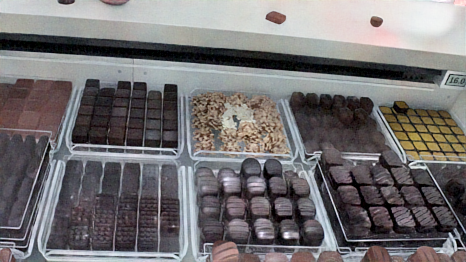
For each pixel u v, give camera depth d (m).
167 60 0.789
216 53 0.775
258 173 0.641
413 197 0.608
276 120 0.779
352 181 0.635
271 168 0.647
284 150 0.723
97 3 0.757
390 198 0.603
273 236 0.555
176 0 0.813
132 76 0.807
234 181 0.614
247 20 0.788
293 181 0.635
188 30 0.739
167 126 0.703
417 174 0.653
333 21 0.846
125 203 0.568
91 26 0.716
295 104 0.815
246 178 0.645
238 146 0.710
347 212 0.574
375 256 0.497
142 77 0.801
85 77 0.789
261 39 0.763
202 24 0.749
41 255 0.525
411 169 0.664
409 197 0.612
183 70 0.797
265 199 0.597
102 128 0.675
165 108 0.740
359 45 0.788
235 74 0.813
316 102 0.816
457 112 0.903
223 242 0.471
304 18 0.835
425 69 0.843
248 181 0.623
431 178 0.699
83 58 0.766
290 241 0.555
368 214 0.583
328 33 0.798
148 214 0.558
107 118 0.696
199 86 0.825
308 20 0.830
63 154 0.666
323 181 0.650
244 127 0.725
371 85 0.858
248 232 0.553
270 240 0.551
